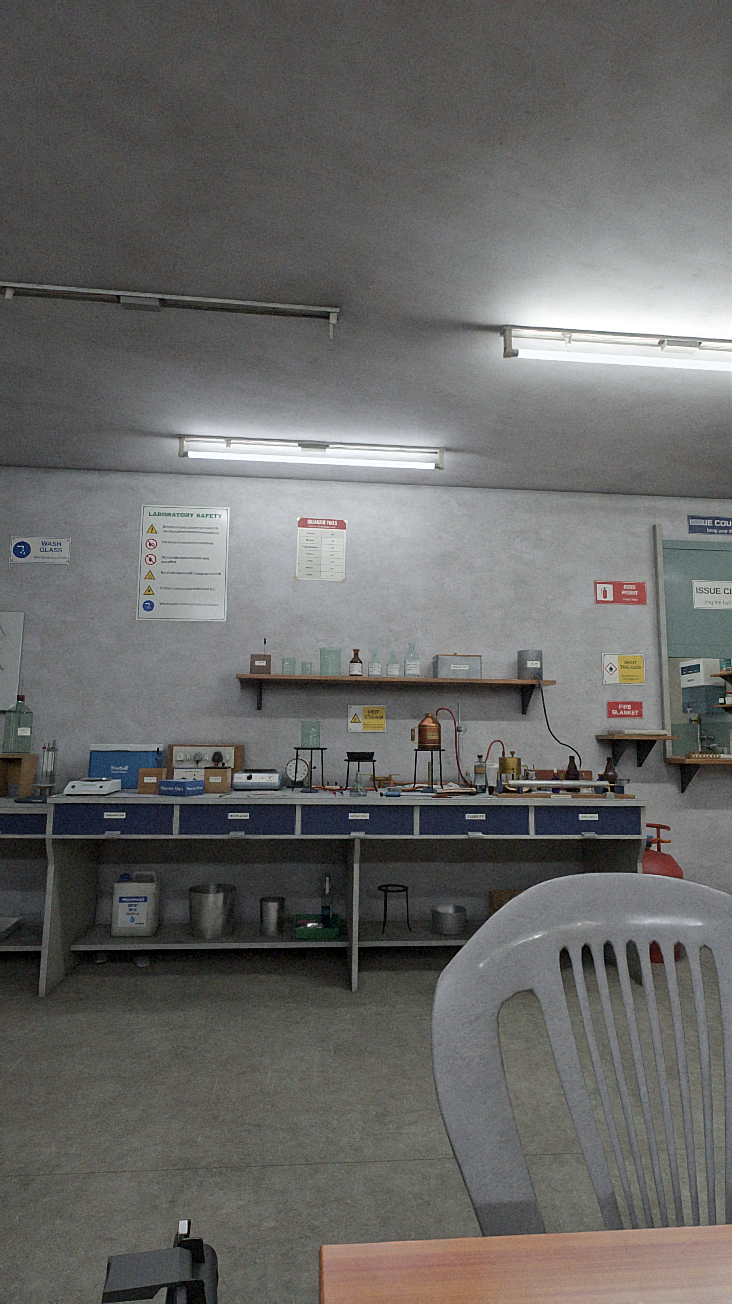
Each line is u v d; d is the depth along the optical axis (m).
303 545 3.548
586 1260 0.344
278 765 3.388
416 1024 2.402
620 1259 0.345
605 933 0.739
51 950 2.665
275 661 3.456
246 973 2.896
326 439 3.105
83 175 1.656
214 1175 1.562
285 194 1.706
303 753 3.406
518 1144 0.624
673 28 1.297
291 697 3.438
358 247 1.887
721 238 1.835
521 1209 0.603
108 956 3.094
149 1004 2.549
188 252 1.915
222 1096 1.905
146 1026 2.356
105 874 3.248
